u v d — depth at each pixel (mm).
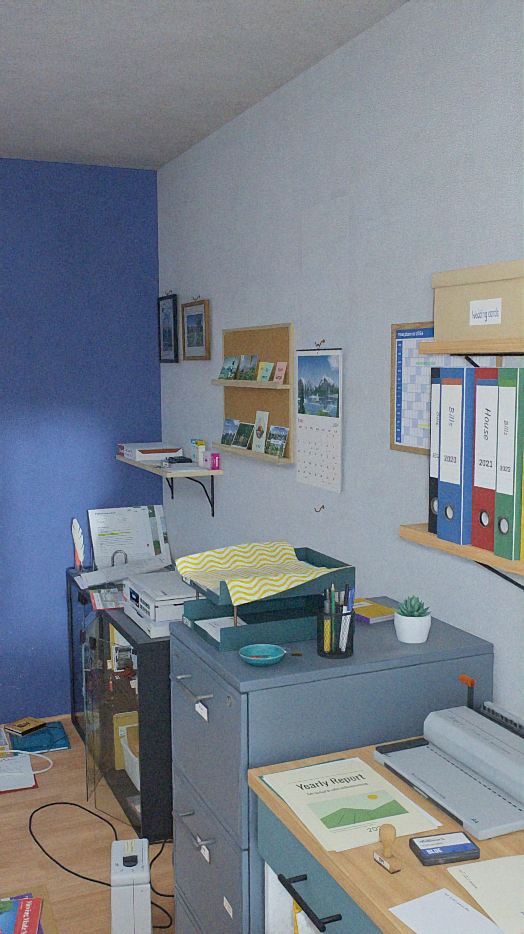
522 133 1899
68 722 4245
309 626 2074
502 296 1608
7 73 2798
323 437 2753
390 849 1445
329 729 1900
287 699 1852
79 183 4074
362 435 2581
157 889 2891
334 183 2655
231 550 2257
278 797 1685
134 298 4229
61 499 4193
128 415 4277
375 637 2098
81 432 4197
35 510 4151
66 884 2921
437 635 2111
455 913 1325
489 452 1582
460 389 1624
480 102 2020
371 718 1939
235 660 1940
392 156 2361
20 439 4091
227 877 1939
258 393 3220
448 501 1677
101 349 4193
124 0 2242
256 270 3210
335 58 2611
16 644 4182
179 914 2283
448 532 1682
